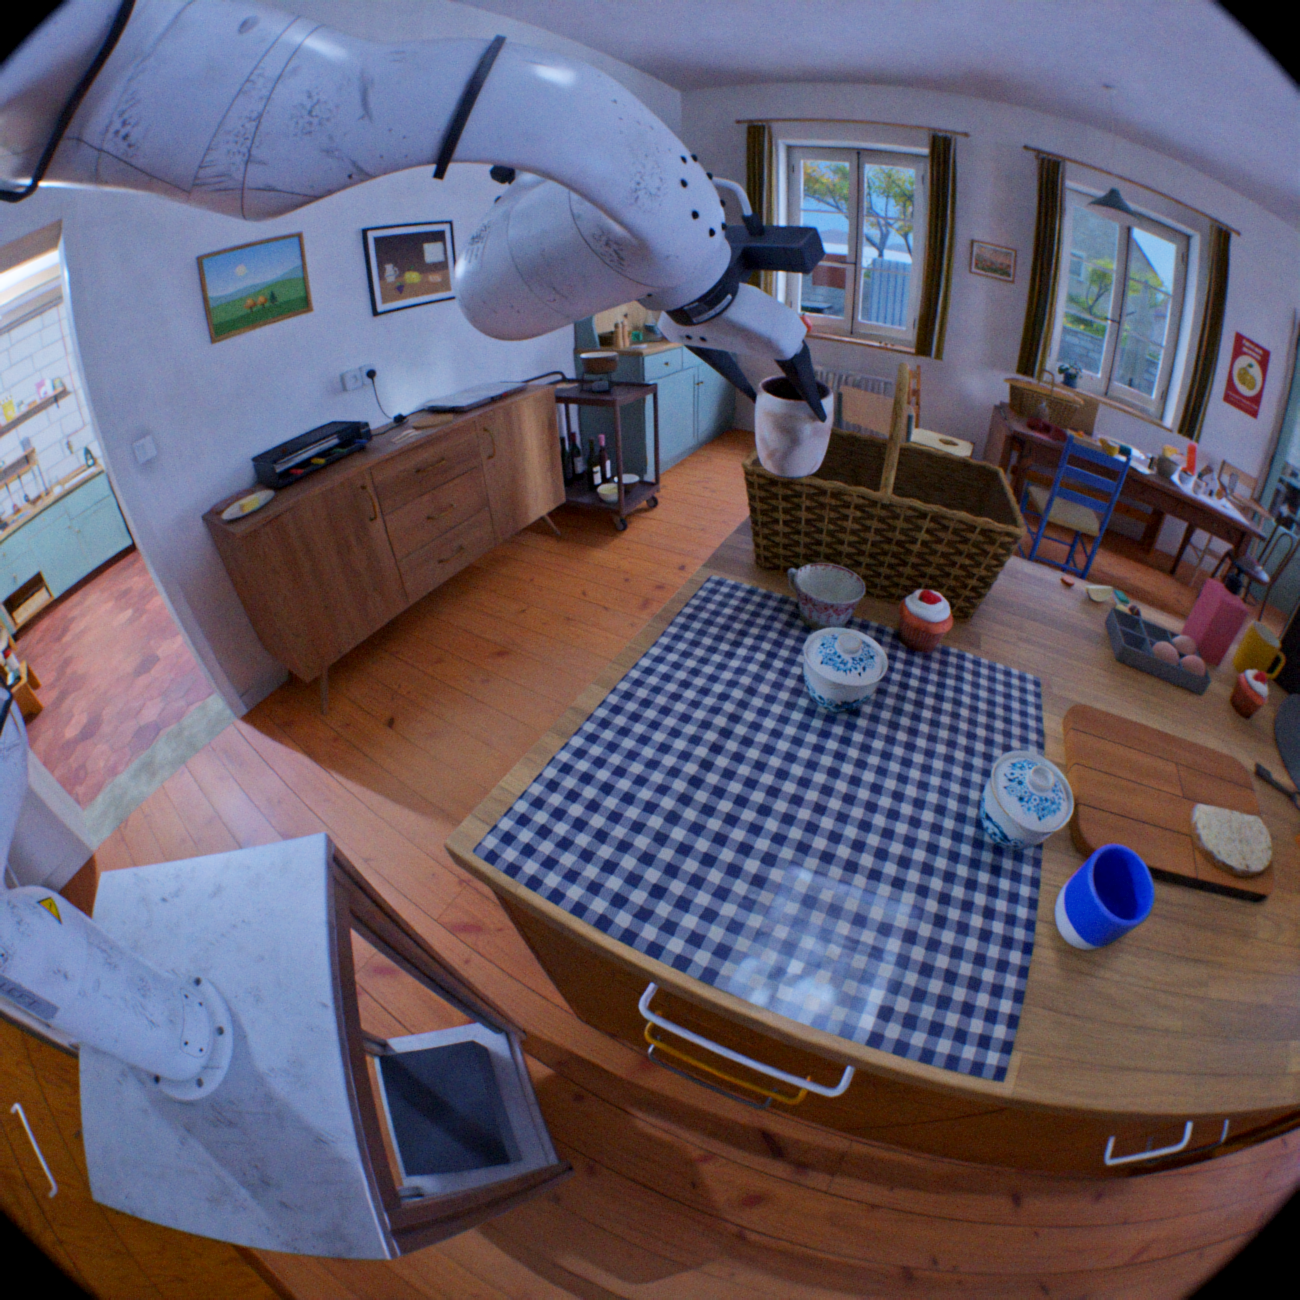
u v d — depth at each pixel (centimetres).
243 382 141.2
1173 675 53.8
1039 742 49.9
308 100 8.1
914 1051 28.0
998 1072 24.7
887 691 58.3
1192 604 221.1
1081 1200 39.6
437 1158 58.0
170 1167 13.8
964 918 35.9
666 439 331.9
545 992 107.4
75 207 52.2
